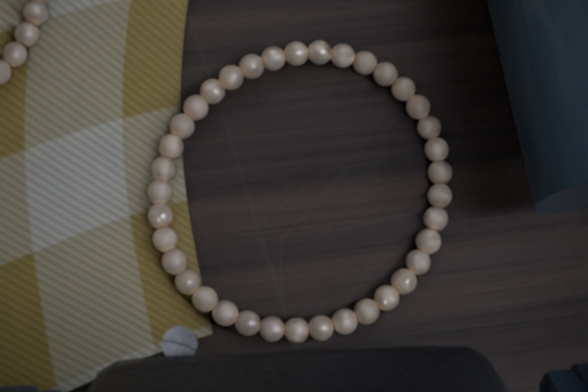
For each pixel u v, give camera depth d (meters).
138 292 0.297
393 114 0.315
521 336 0.306
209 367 0.084
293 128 0.312
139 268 0.298
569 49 0.274
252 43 0.315
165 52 0.311
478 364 0.083
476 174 0.313
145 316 0.296
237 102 0.312
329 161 0.311
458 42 0.320
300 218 0.307
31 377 0.291
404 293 0.302
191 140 0.309
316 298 0.303
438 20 0.321
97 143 0.305
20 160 0.303
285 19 0.318
